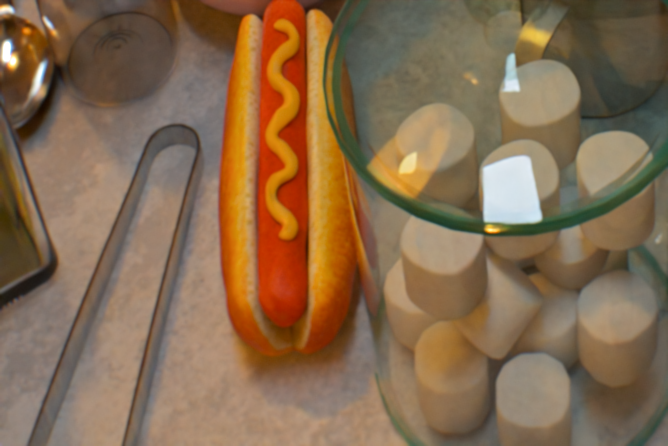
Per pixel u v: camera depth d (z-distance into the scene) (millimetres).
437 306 642
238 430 706
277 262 695
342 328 733
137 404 703
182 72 827
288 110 743
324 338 705
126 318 743
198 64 830
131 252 764
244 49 773
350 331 732
